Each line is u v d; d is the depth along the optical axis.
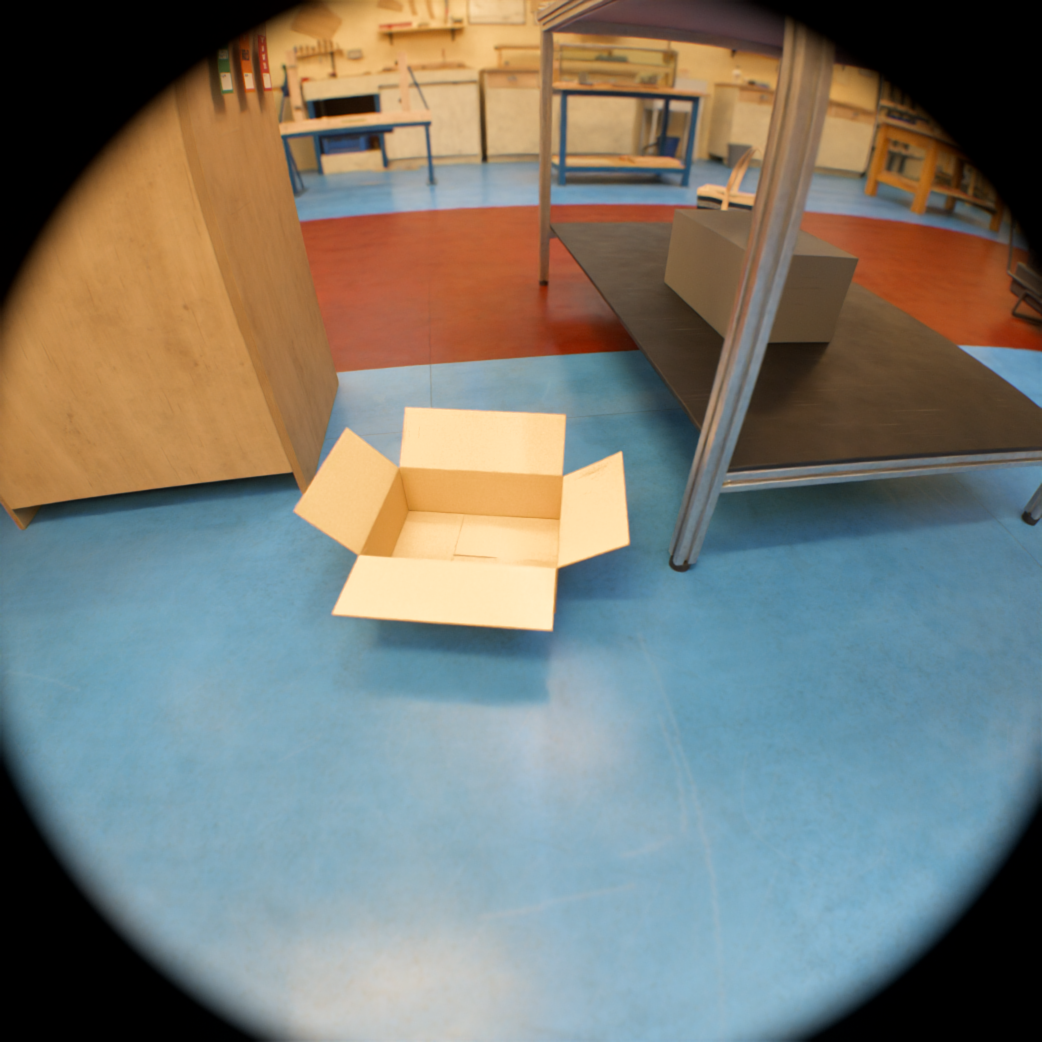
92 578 0.869
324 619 0.814
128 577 0.873
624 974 0.479
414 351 1.543
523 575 0.734
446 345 1.573
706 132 5.595
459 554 0.917
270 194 0.904
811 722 0.683
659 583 0.871
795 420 0.827
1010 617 0.803
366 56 4.581
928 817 0.577
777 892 0.531
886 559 0.910
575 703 0.710
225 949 0.478
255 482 1.074
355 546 0.770
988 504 1.030
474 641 0.785
